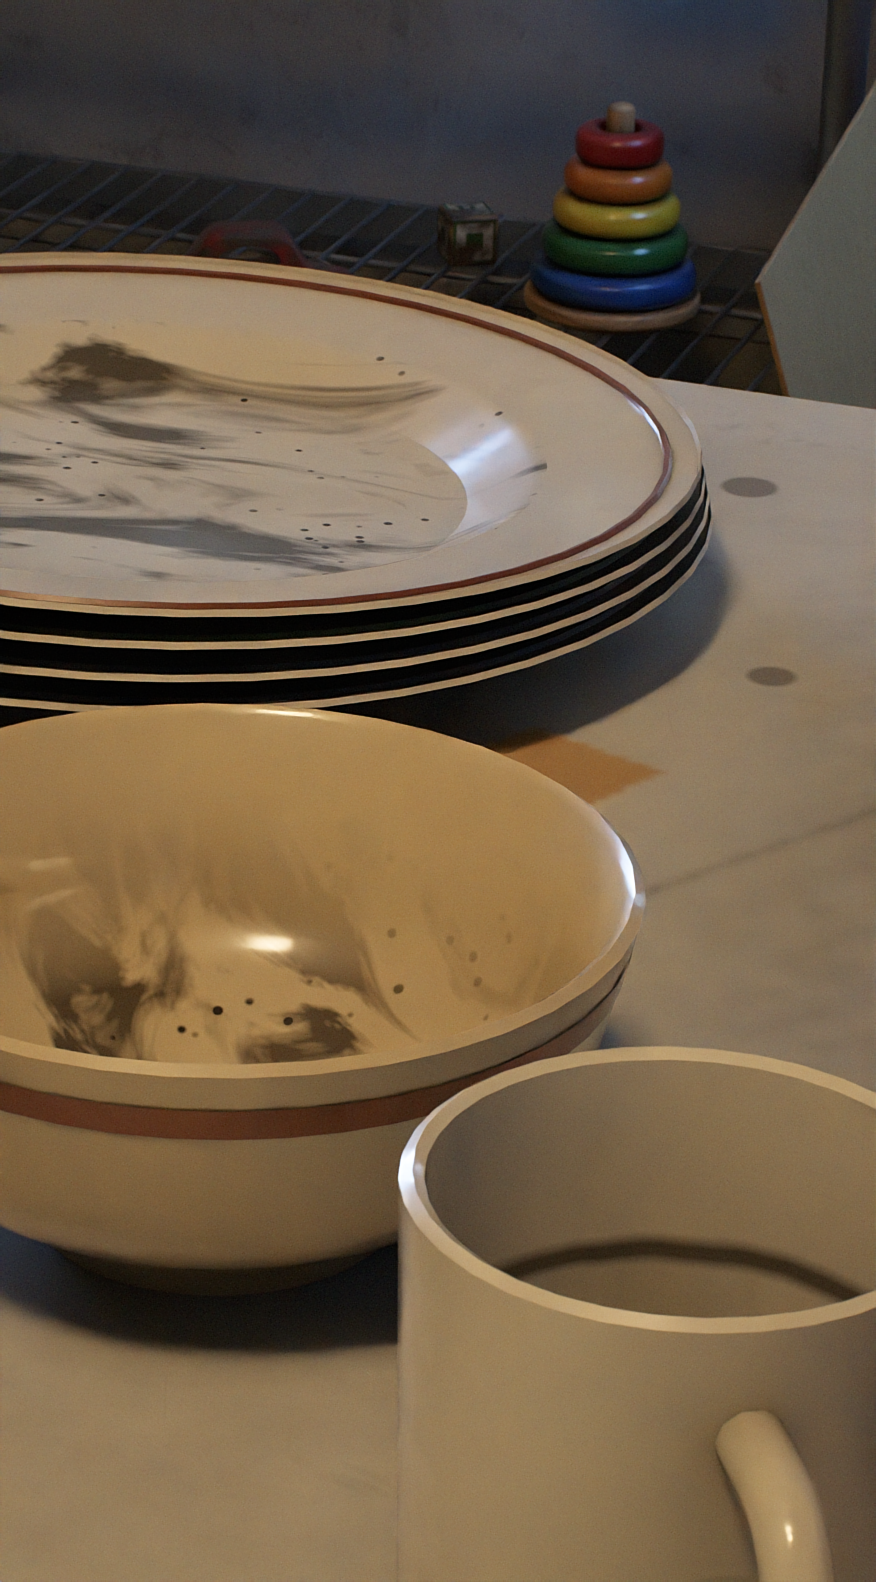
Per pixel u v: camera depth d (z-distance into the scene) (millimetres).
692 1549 619
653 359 3212
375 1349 782
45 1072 739
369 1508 738
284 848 868
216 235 2924
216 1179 748
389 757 860
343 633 975
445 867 856
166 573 1029
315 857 868
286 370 1151
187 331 1161
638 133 2948
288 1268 798
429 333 1159
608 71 3143
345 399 1140
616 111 2949
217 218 3257
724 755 1012
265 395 1146
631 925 787
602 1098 675
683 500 1041
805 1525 591
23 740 854
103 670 970
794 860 964
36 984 854
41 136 3302
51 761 857
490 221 3072
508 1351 616
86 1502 737
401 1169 642
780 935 932
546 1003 759
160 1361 777
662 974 914
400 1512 656
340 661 979
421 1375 636
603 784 996
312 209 3230
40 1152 751
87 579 988
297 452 1112
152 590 981
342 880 867
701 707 1036
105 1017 855
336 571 1037
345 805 864
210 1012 860
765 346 3181
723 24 3104
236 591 983
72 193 3287
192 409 1137
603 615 1025
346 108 3216
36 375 1145
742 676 1053
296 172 3247
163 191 3263
